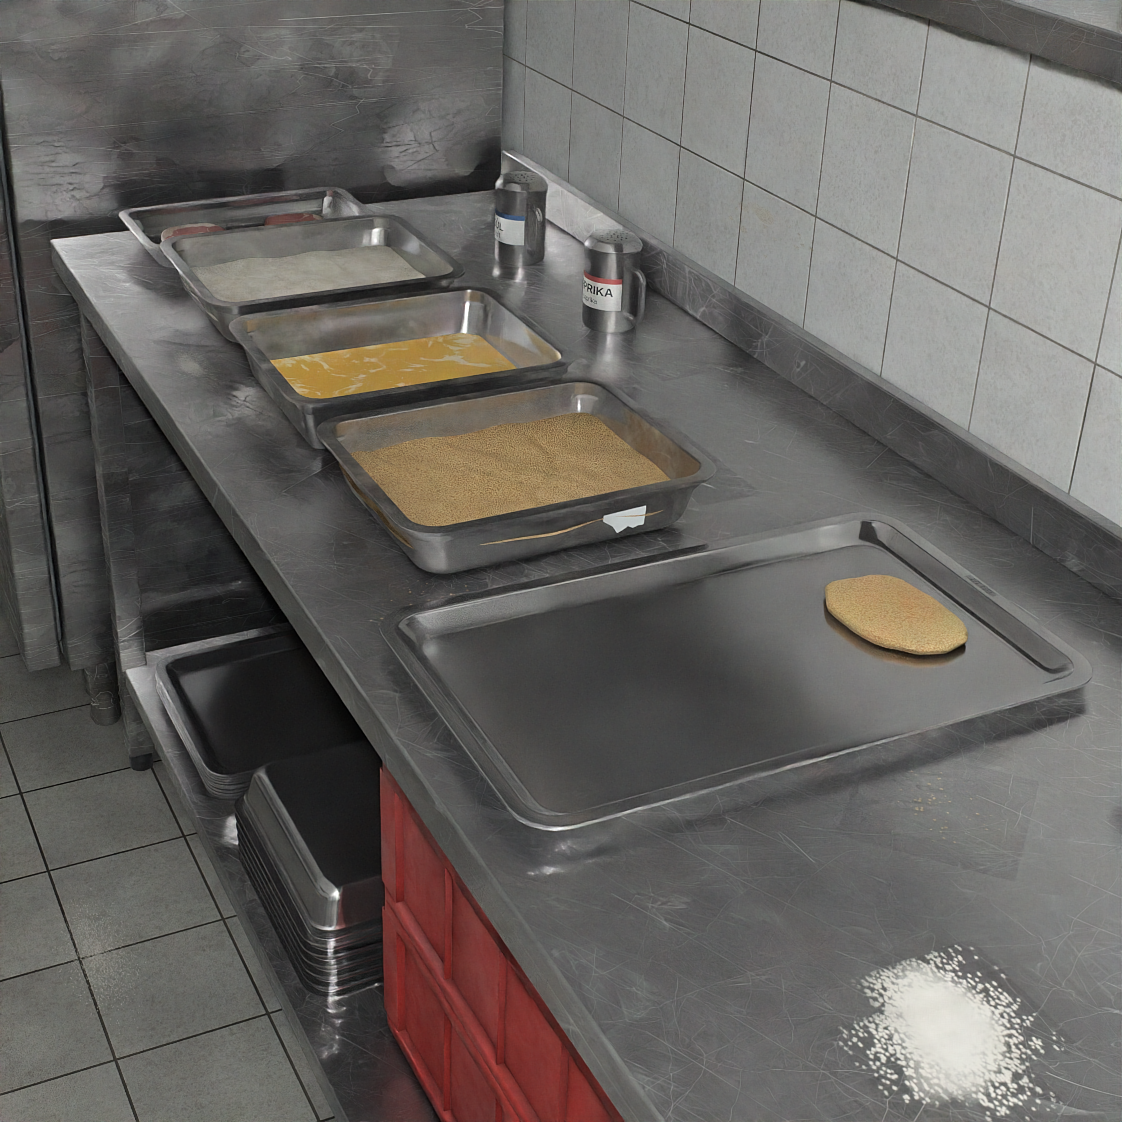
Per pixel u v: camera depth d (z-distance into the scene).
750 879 1.174
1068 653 1.413
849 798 1.260
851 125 1.808
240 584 2.730
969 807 1.255
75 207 2.333
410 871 1.779
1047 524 1.596
